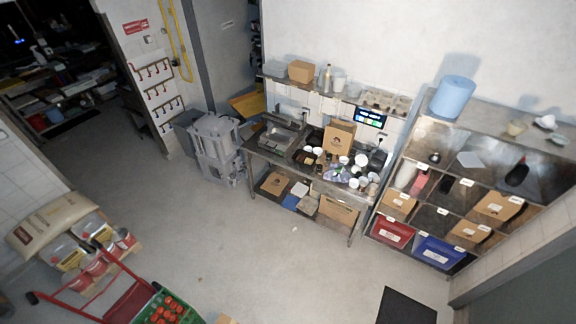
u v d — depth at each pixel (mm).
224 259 2527
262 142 2358
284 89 2490
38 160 2159
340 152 2338
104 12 2187
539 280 1434
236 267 2473
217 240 2674
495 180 1593
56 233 2139
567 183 1393
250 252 2589
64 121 3813
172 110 3239
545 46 1360
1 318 1988
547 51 1368
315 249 2633
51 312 2131
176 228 2761
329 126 2324
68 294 2240
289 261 2533
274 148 2318
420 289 2368
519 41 1403
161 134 3226
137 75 2658
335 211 2588
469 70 1615
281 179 3071
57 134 3856
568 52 1327
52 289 2264
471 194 1884
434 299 2306
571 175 1386
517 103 1593
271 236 2727
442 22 1529
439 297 2320
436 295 2332
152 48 2704
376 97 1891
